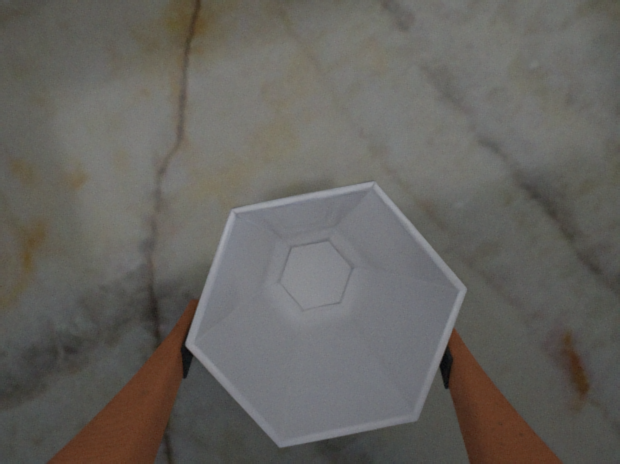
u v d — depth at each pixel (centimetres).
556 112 24.0
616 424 25.5
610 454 25.6
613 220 24.5
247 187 24.0
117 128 23.6
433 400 25.1
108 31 23.2
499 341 24.9
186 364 16.8
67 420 24.8
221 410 24.9
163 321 24.4
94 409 24.7
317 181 24.0
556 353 25.1
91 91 23.4
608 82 24.0
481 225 24.4
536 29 23.7
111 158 23.7
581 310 24.9
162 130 23.7
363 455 25.3
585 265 24.7
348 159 24.0
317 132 23.8
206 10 23.2
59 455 12.4
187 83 23.5
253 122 23.7
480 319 24.8
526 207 24.4
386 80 23.7
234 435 25.0
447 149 24.1
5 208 23.8
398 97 23.8
